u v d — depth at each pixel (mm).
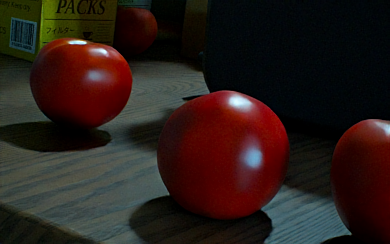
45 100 451
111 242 299
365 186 303
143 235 311
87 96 444
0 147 414
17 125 468
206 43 572
